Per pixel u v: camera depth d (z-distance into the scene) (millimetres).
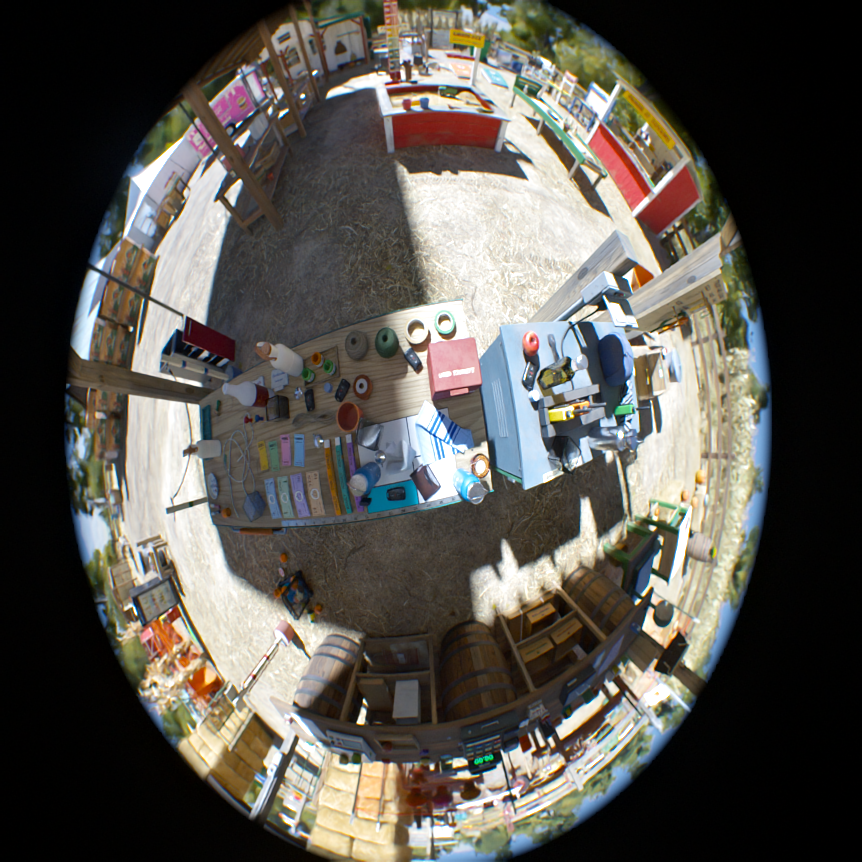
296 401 778
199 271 1672
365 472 610
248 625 1509
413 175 1655
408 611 1526
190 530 1548
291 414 777
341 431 774
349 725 616
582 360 405
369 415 775
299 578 1448
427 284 1606
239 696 503
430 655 1208
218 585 1525
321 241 1632
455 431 763
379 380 778
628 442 412
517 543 1538
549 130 1739
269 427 776
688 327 1602
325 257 1625
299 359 745
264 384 778
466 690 856
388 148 1616
